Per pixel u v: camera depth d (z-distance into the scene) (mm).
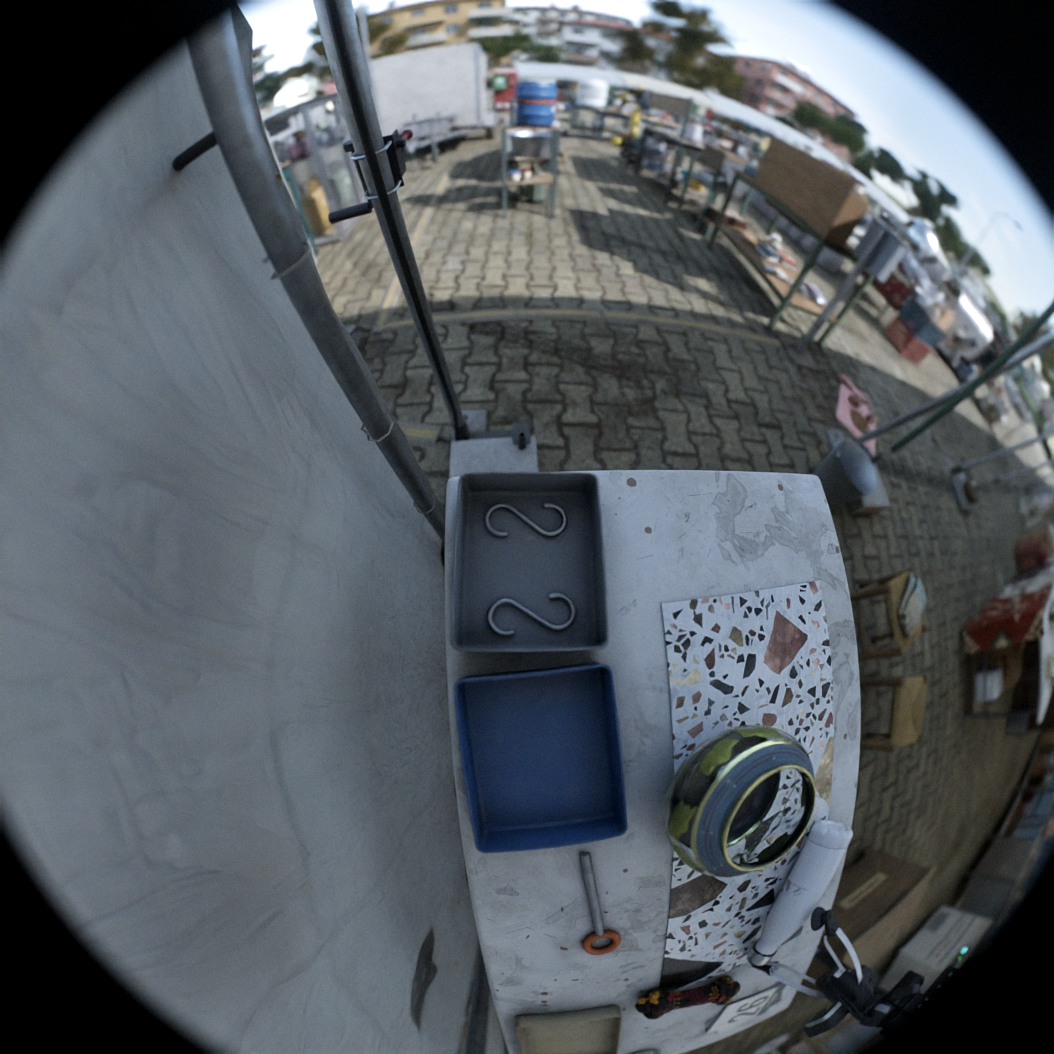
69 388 51
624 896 268
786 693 351
